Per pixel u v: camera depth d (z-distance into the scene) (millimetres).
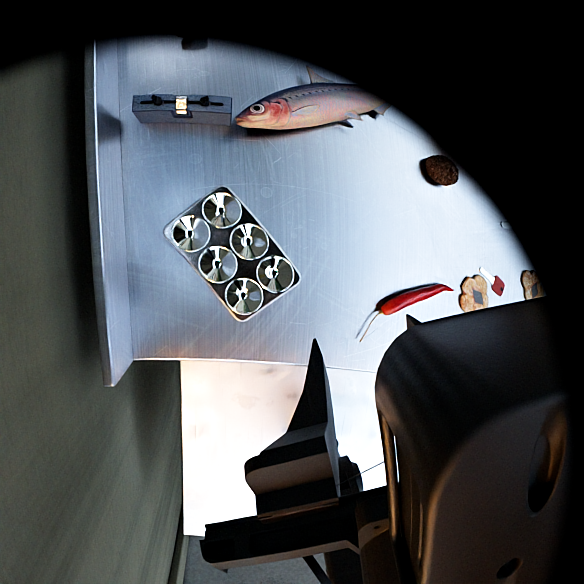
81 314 367
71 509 372
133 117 262
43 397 299
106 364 331
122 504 580
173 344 393
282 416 489
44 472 309
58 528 340
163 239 334
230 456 534
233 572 1779
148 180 302
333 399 463
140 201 315
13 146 184
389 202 263
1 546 240
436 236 266
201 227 316
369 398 451
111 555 525
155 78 231
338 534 118
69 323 339
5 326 231
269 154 267
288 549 121
